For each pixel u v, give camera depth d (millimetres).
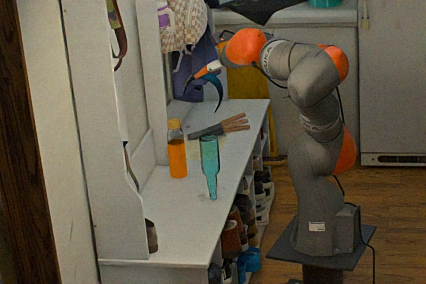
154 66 3515
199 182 3513
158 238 3121
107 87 2760
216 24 4637
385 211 4250
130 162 3329
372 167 4709
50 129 2635
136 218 2929
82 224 2908
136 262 2986
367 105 4538
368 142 4617
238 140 3871
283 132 4839
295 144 3163
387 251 3909
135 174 3391
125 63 3348
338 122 3025
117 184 2891
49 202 2631
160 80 3534
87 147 2858
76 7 2674
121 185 2890
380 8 4327
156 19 3435
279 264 3879
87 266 2957
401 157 4631
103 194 2917
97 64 2735
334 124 2998
